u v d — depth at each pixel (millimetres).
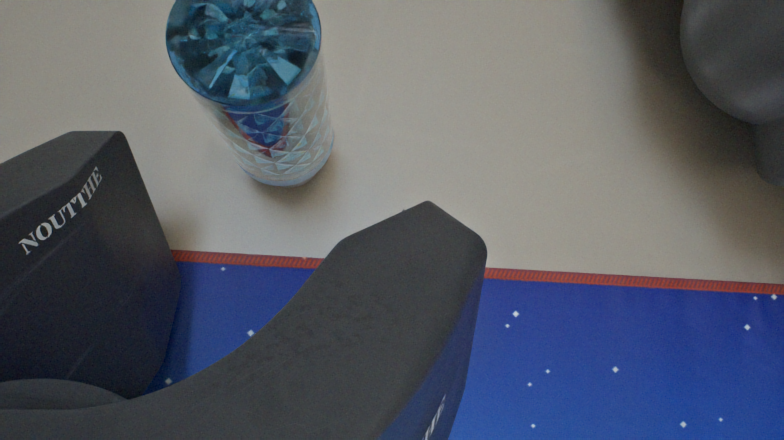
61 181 121
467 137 219
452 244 113
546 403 201
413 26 226
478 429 198
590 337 206
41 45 215
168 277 175
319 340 90
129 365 157
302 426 79
